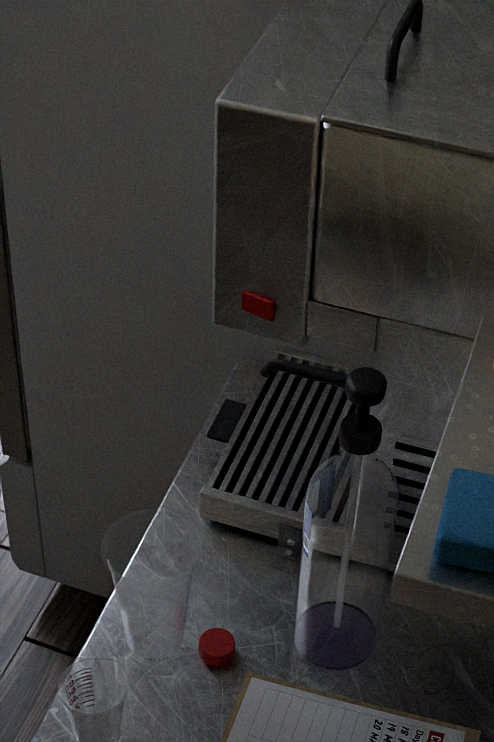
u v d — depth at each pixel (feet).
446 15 3.871
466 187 3.394
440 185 3.420
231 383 5.090
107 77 5.182
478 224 3.444
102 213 5.592
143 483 6.496
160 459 6.347
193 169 5.284
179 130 5.201
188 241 5.506
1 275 6.039
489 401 3.132
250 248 3.773
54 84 5.297
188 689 4.007
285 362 3.553
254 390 5.060
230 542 4.476
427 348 3.741
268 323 3.908
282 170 3.579
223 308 3.939
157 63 5.059
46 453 6.642
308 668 4.066
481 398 3.141
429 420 3.893
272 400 4.911
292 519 4.362
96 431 6.402
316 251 3.698
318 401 4.795
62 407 6.393
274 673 4.052
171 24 4.935
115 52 5.101
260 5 4.751
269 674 4.050
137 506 6.617
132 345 5.973
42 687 7.005
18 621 7.356
